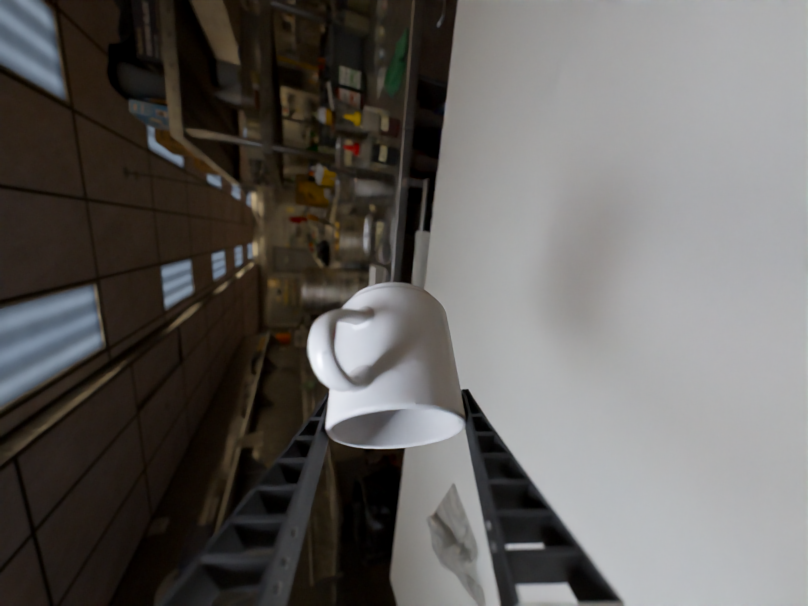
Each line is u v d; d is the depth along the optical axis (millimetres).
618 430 358
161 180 3576
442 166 789
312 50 6042
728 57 268
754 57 253
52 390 1979
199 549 2342
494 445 156
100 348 2475
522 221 511
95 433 2184
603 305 376
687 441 295
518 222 520
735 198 264
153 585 2511
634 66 343
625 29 352
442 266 787
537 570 111
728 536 267
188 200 4486
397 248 1116
